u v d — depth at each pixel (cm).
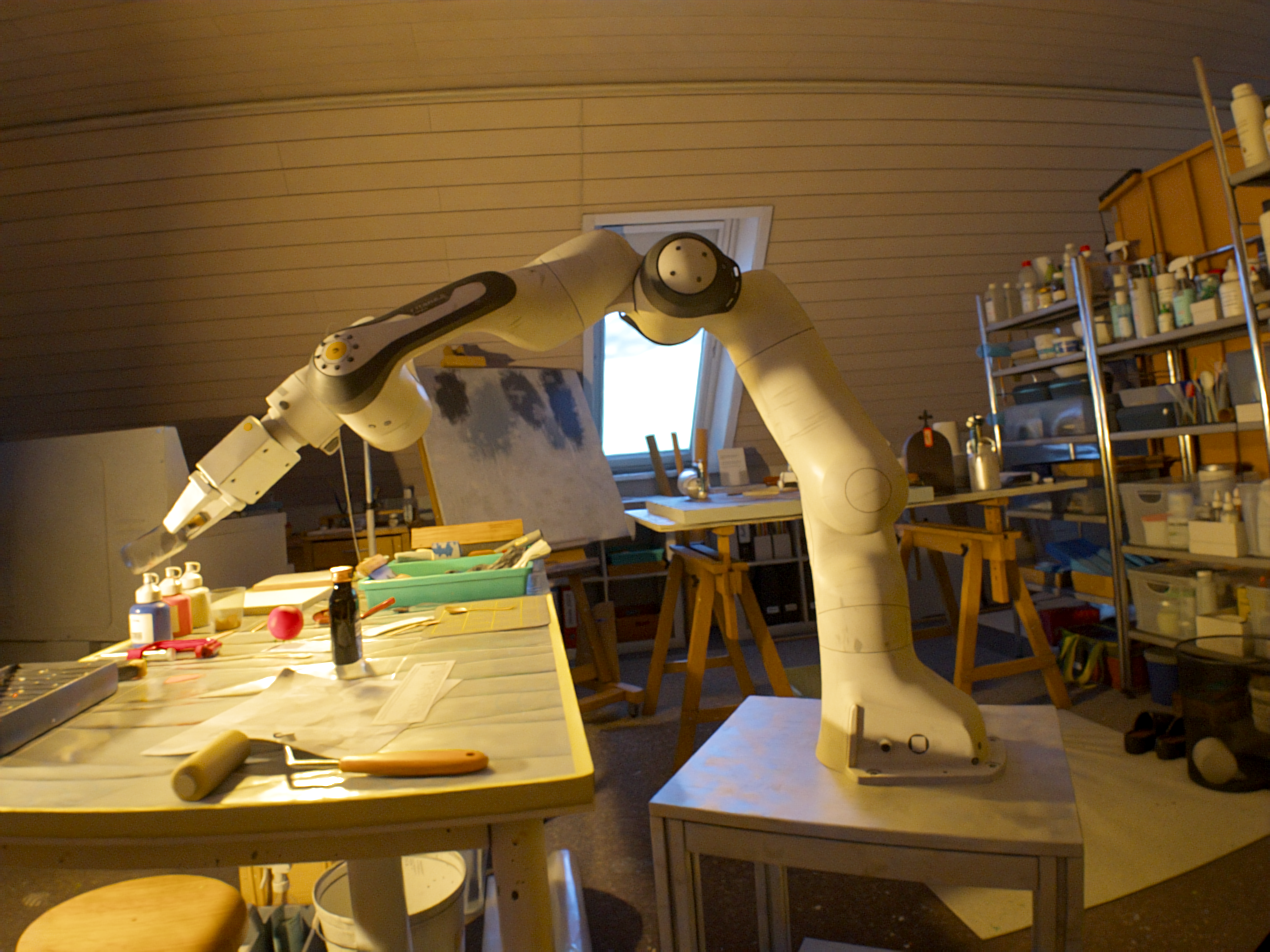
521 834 63.2
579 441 347.3
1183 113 324.9
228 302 326.7
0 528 207.8
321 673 101.8
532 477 321.9
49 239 295.3
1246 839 136.8
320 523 353.6
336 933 117.6
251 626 141.9
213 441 374.2
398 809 58.0
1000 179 337.4
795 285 360.7
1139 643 247.3
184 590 143.1
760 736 97.3
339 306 335.7
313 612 154.3
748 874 163.7
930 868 66.5
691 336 97.4
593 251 89.8
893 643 83.6
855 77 296.7
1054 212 352.5
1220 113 326.5
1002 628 351.0
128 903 87.2
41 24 206.9
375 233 316.0
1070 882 60.3
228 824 56.5
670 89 292.4
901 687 82.0
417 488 413.2
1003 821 66.5
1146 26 258.6
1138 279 227.4
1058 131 324.8
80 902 86.1
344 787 61.3
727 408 408.2
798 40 266.2
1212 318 199.3
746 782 83.4
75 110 260.4
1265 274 198.4
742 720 104.1
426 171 302.1
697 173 317.9
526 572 154.8
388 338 81.0
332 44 243.5
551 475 328.0
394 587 153.5
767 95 300.2
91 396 347.0
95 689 88.9
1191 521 210.5
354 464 396.2
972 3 245.1
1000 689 267.0
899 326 385.1
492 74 274.2
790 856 73.1
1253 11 241.7
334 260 321.3
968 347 400.6
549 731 72.4
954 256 361.7
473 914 156.0
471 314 83.1
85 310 318.4
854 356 394.0
